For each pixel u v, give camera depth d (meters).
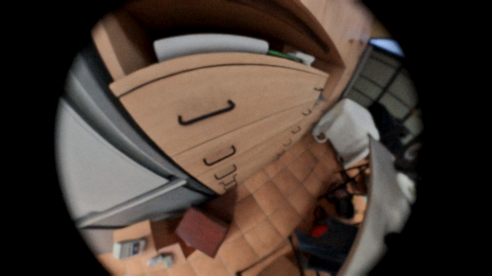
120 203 0.168
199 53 0.123
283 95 0.263
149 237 0.259
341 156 1.078
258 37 0.365
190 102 0.137
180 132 0.163
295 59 0.227
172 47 0.088
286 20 0.121
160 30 0.157
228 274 0.376
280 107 0.303
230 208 0.798
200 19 0.163
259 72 0.163
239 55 0.120
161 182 0.242
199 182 0.411
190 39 0.095
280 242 0.566
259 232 0.646
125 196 0.170
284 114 0.359
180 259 0.319
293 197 0.855
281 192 0.903
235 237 0.616
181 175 0.275
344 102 0.851
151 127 0.120
